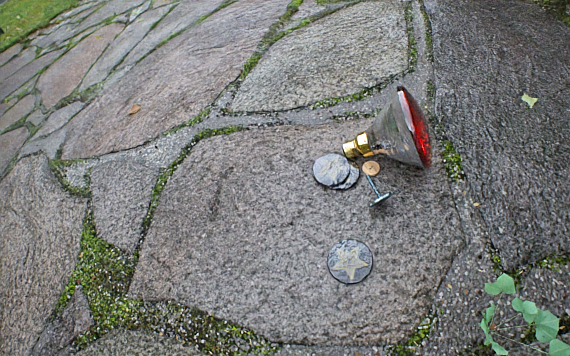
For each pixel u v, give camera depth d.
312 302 0.314
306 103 0.510
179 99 0.608
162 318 0.336
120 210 0.459
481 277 0.284
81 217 0.473
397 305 0.290
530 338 0.235
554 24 0.512
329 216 0.373
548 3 0.563
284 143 0.464
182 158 0.494
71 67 0.973
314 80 0.545
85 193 0.508
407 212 0.351
